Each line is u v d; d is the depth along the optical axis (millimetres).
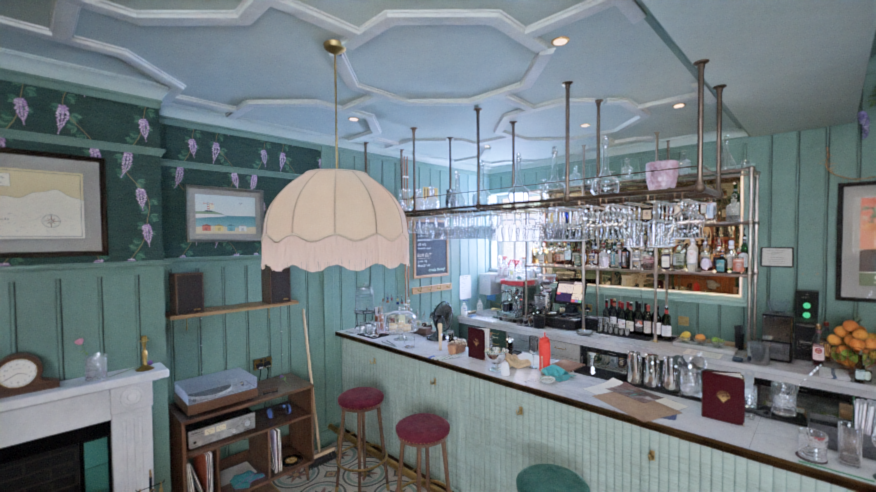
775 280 3425
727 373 1920
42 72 2116
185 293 2719
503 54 2081
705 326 3790
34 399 1987
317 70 2257
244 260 3205
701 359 2175
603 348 3794
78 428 2234
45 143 2143
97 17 1704
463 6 1647
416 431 2427
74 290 2235
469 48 2012
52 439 2159
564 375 2501
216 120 3030
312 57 2095
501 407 2570
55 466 2399
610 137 3830
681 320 3923
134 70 2235
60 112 2182
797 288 3329
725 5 1500
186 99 2641
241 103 2779
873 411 1581
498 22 1724
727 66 2039
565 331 4162
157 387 2519
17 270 2059
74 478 2458
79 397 2204
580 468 2210
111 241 2346
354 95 2653
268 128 3301
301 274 3567
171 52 2026
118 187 2365
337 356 3842
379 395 3012
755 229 3448
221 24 1720
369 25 1760
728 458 1736
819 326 2965
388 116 3113
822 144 3199
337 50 1943
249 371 3267
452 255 4988
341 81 2417
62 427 2157
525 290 4654
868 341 2732
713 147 3704
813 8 1525
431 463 3042
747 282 3532
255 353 3291
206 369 3034
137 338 2444
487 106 2898
